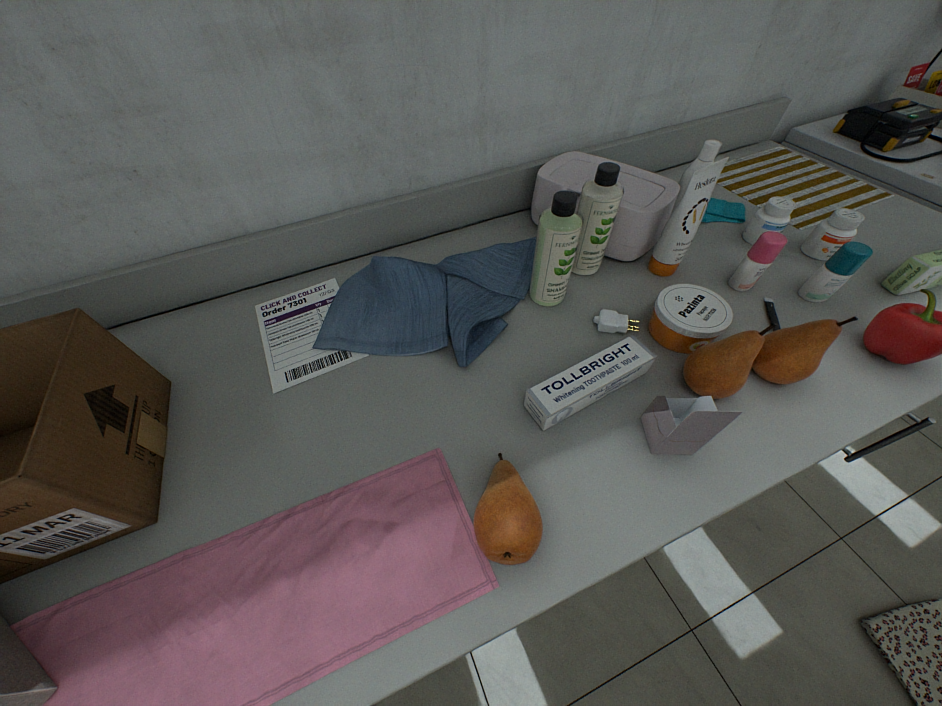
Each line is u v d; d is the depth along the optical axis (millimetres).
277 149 559
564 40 604
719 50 728
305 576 385
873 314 567
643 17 627
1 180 466
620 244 636
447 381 529
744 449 446
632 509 411
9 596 388
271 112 523
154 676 340
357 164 619
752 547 1143
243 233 628
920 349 469
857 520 1175
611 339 562
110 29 413
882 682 943
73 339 401
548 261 540
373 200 675
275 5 449
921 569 1087
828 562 1109
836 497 1220
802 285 613
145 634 361
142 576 393
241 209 600
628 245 629
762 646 998
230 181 565
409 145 630
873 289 600
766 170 845
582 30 604
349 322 604
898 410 468
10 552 363
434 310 593
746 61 772
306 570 389
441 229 751
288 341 592
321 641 351
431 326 577
